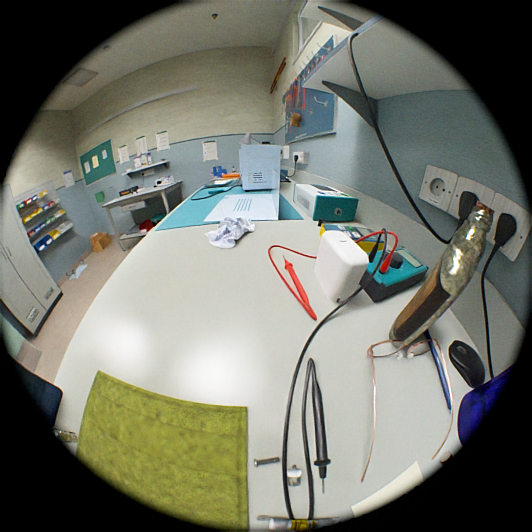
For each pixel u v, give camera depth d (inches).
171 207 91.22
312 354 6.22
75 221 60.94
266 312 8.23
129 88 35.72
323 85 10.46
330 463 2.11
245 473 2.13
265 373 5.60
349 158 19.66
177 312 7.96
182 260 11.98
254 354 6.32
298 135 36.86
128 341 5.99
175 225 17.70
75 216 60.35
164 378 4.94
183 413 3.78
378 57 3.25
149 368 5.14
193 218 19.27
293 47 20.96
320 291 9.38
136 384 4.34
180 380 5.02
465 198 4.35
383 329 6.78
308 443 3.12
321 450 2.61
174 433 3.02
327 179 26.46
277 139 64.86
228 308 8.40
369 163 15.79
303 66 21.72
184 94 49.87
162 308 8.08
